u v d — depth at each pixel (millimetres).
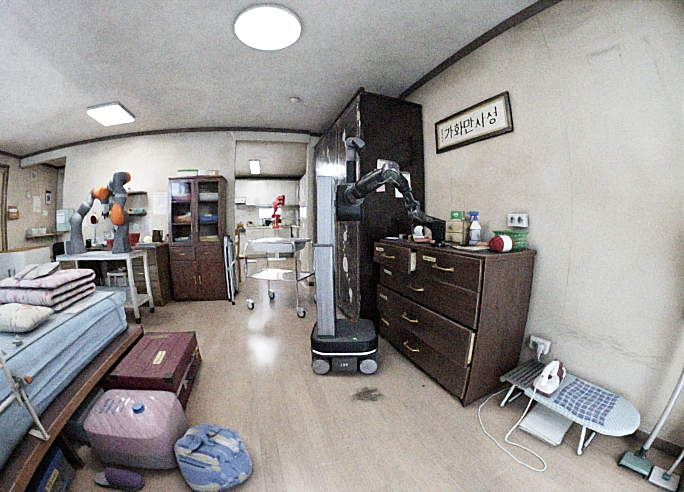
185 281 2559
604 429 479
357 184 1291
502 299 1071
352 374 1443
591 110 756
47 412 298
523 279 1133
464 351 1041
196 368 1197
